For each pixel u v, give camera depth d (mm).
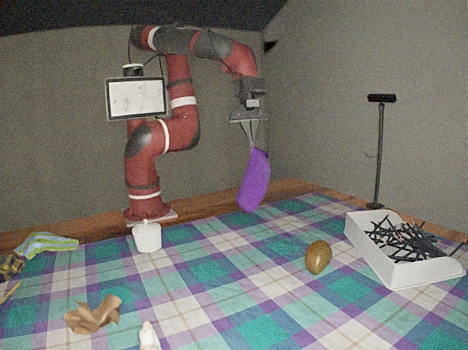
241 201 951
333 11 2085
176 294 666
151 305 623
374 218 944
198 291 678
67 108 2226
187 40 826
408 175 1821
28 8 1644
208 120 2916
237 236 969
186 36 827
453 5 1240
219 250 879
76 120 2289
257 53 3014
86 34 2149
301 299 628
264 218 1110
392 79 1786
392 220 948
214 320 575
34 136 2129
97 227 1070
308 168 2759
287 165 3044
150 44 933
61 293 645
